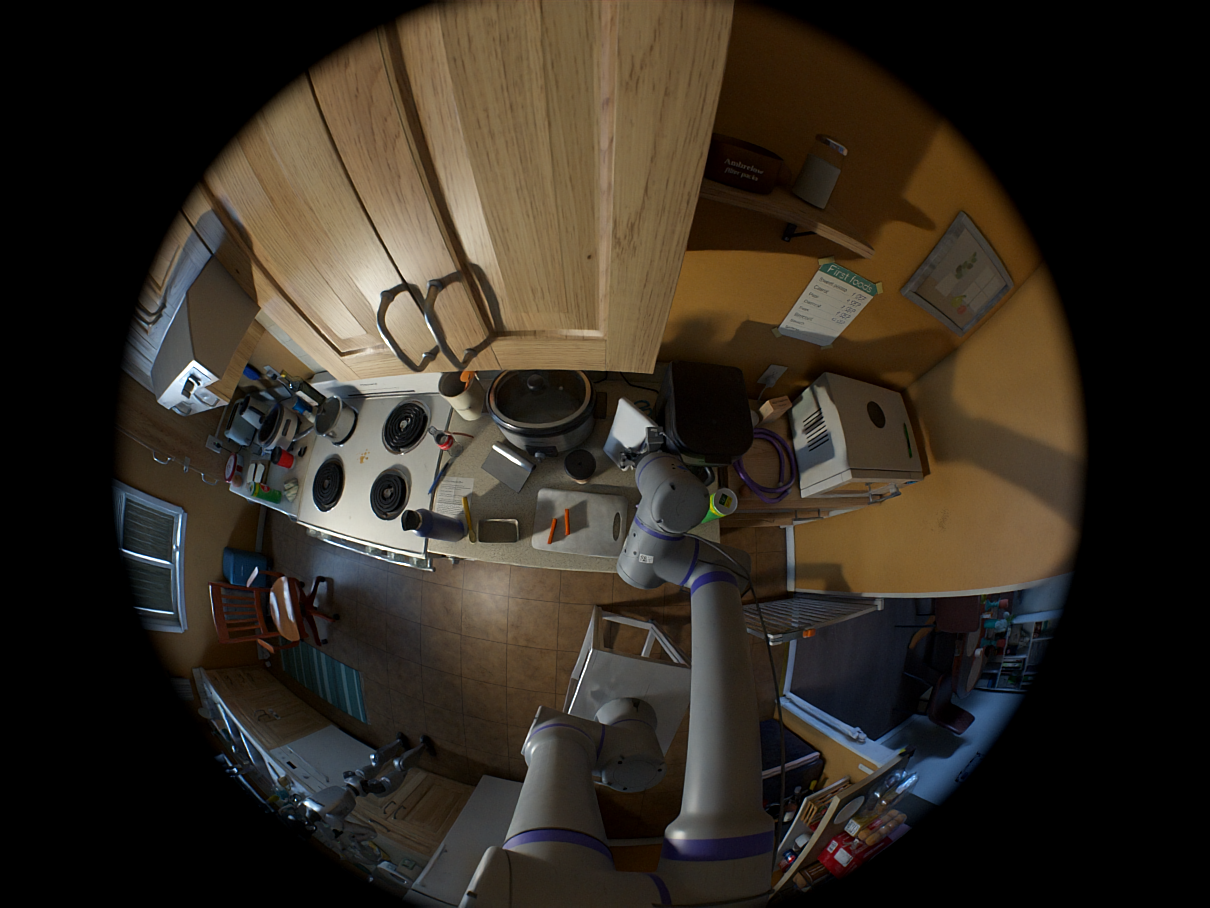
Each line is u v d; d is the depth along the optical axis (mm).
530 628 1508
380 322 255
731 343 769
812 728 863
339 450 896
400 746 1096
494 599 1559
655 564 485
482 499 844
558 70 68
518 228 203
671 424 611
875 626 1393
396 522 814
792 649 1407
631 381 975
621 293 278
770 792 594
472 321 317
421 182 139
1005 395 265
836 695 1232
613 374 942
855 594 966
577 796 200
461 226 197
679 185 156
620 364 401
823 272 458
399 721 1187
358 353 353
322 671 1224
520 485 853
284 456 801
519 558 789
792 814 439
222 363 153
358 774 572
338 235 158
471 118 95
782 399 876
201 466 581
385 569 1581
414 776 888
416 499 841
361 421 938
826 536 1284
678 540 481
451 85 63
